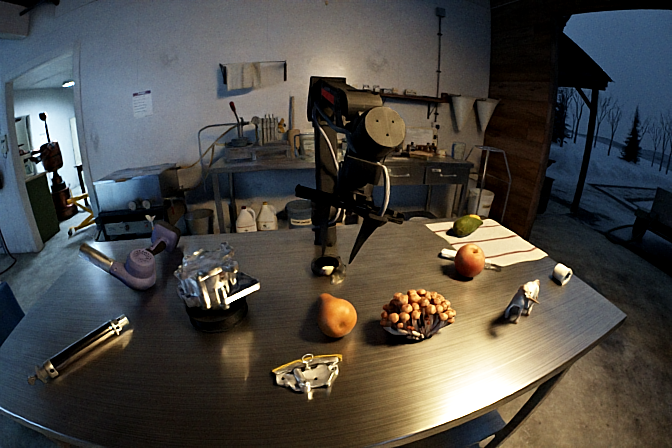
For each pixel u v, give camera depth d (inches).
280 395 13.27
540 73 71.06
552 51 63.76
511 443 32.09
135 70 68.96
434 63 91.12
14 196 67.33
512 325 17.94
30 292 55.74
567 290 21.23
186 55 72.24
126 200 66.96
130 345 14.75
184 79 75.50
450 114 101.00
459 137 105.94
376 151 14.21
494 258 27.52
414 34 85.08
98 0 51.85
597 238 108.59
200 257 17.67
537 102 75.83
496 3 79.77
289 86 85.09
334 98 18.67
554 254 94.43
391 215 16.33
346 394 13.55
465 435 29.21
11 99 53.38
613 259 87.51
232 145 74.00
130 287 19.07
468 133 106.04
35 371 8.91
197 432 10.32
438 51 89.32
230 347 16.25
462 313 19.73
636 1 26.62
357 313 20.07
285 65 76.72
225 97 81.67
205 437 10.16
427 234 33.20
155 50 68.28
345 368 15.30
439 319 16.57
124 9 57.64
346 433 11.28
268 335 17.60
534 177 83.27
